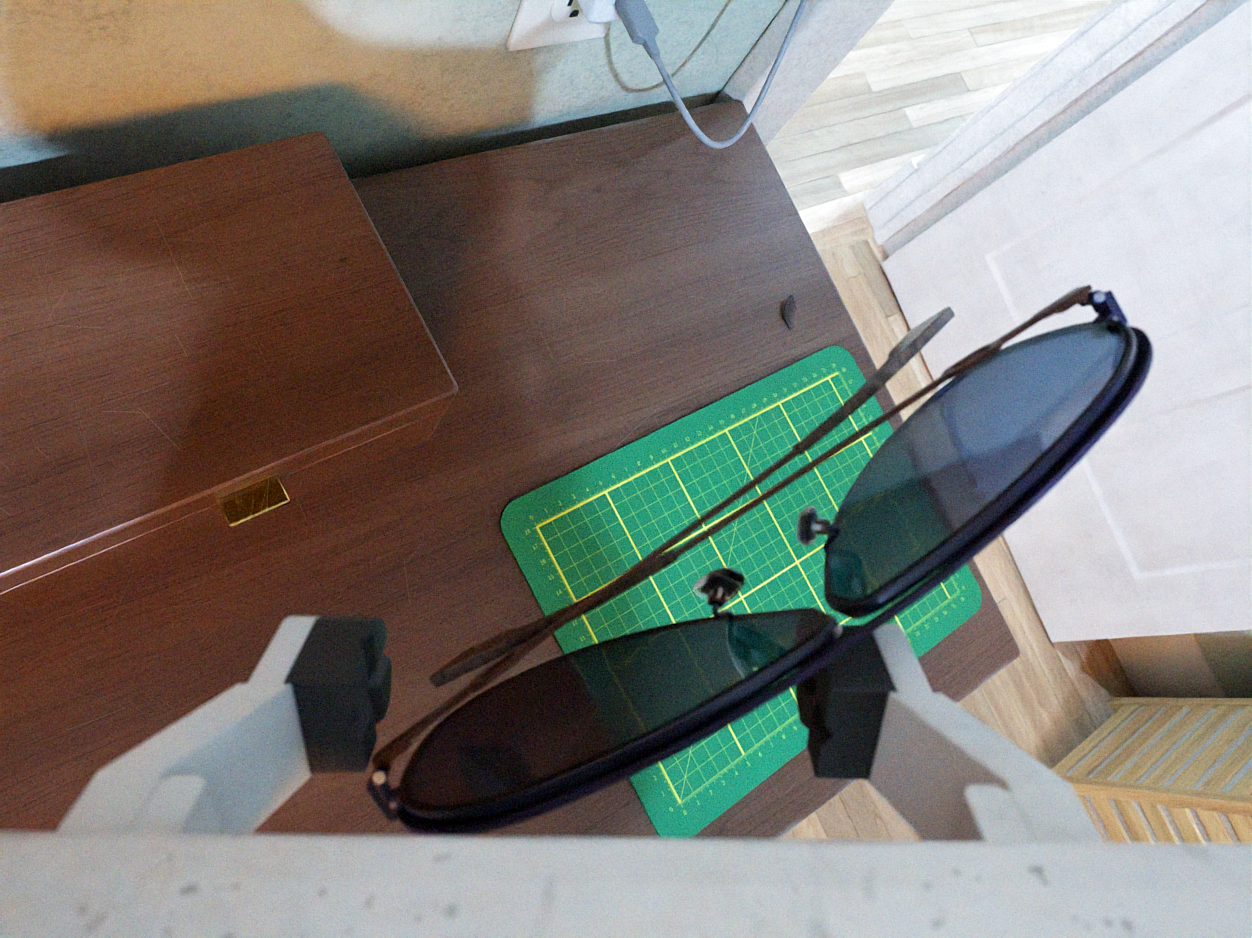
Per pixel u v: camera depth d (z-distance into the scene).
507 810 0.110
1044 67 1.436
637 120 0.599
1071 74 1.404
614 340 0.542
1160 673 1.742
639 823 0.467
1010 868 0.082
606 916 0.076
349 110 0.485
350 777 0.418
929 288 1.744
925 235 1.713
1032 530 1.698
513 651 0.133
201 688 0.404
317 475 0.419
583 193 0.563
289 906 0.077
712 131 0.621
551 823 0.449
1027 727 1.672
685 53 0.597
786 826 0.500
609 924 0.076
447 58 0.481
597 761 0.109
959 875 0.081
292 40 0.412
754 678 0.111
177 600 0.409
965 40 2.183
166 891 0.078
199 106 0.427
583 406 0.521
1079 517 1.597
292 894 0.078
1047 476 0.117
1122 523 1.530
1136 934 0.076
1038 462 0.117
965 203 1.611
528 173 0.551
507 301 0.520
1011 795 0.099
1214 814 1.309
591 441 0.517
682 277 0.576
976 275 1.637
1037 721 1.686
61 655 0.386
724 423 0.555
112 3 0.346
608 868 0.081
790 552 0.548
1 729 0.370
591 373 0.530
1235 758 1.379
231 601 0.418
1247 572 1.360
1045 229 1.493
